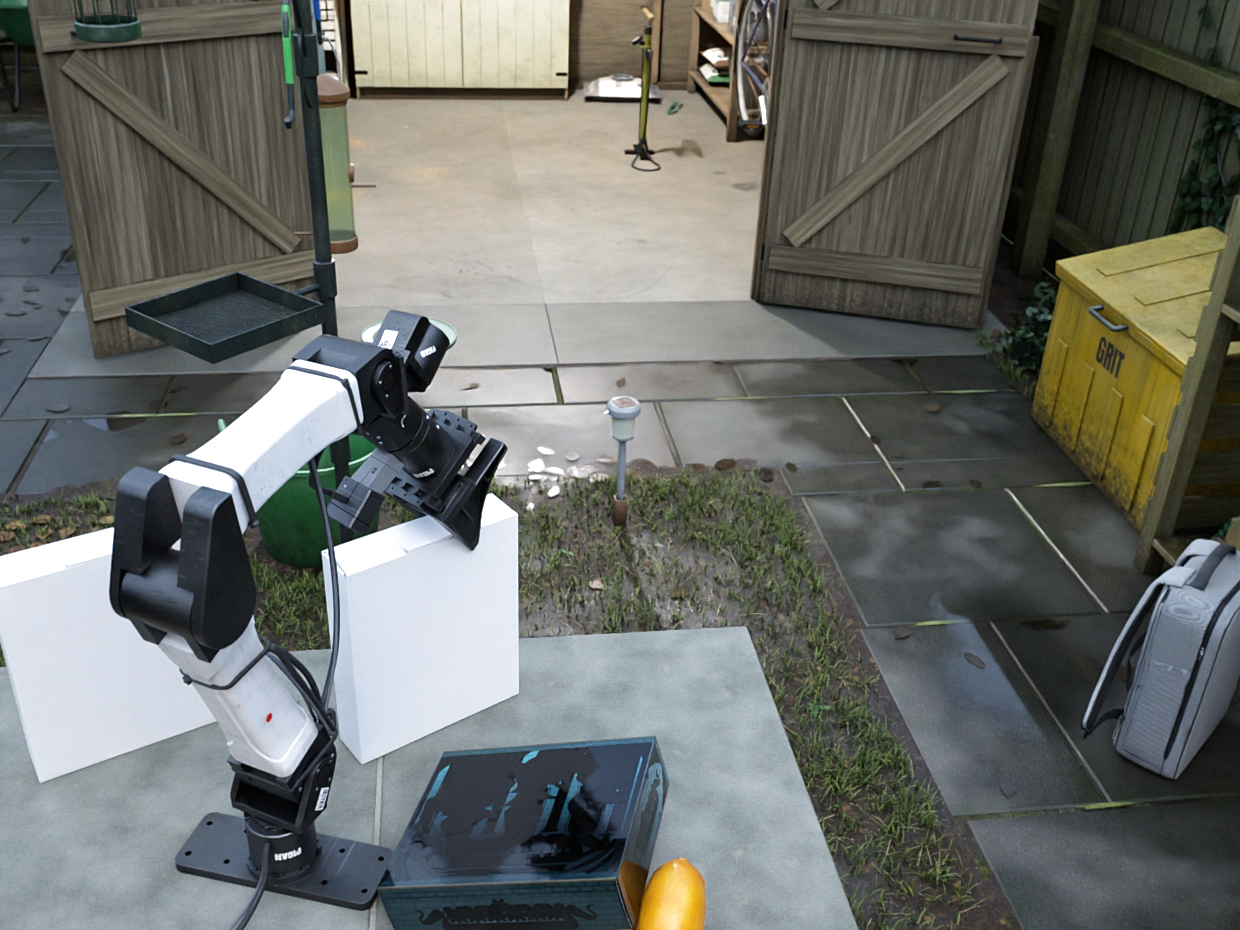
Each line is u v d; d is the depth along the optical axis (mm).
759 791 1292
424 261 4893
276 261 4173
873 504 3382
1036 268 5006
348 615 1207
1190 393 2897
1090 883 2236
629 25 7544
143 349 4071
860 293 4495
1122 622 2943
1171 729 2413
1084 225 4763
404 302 4512
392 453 1167
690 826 1245
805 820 1259
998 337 4421
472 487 1204
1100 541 3260
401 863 1108
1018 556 3180
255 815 1134
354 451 3177
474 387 3924
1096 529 3312
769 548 3145
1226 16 3867
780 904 1163
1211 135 3949
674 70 7715
